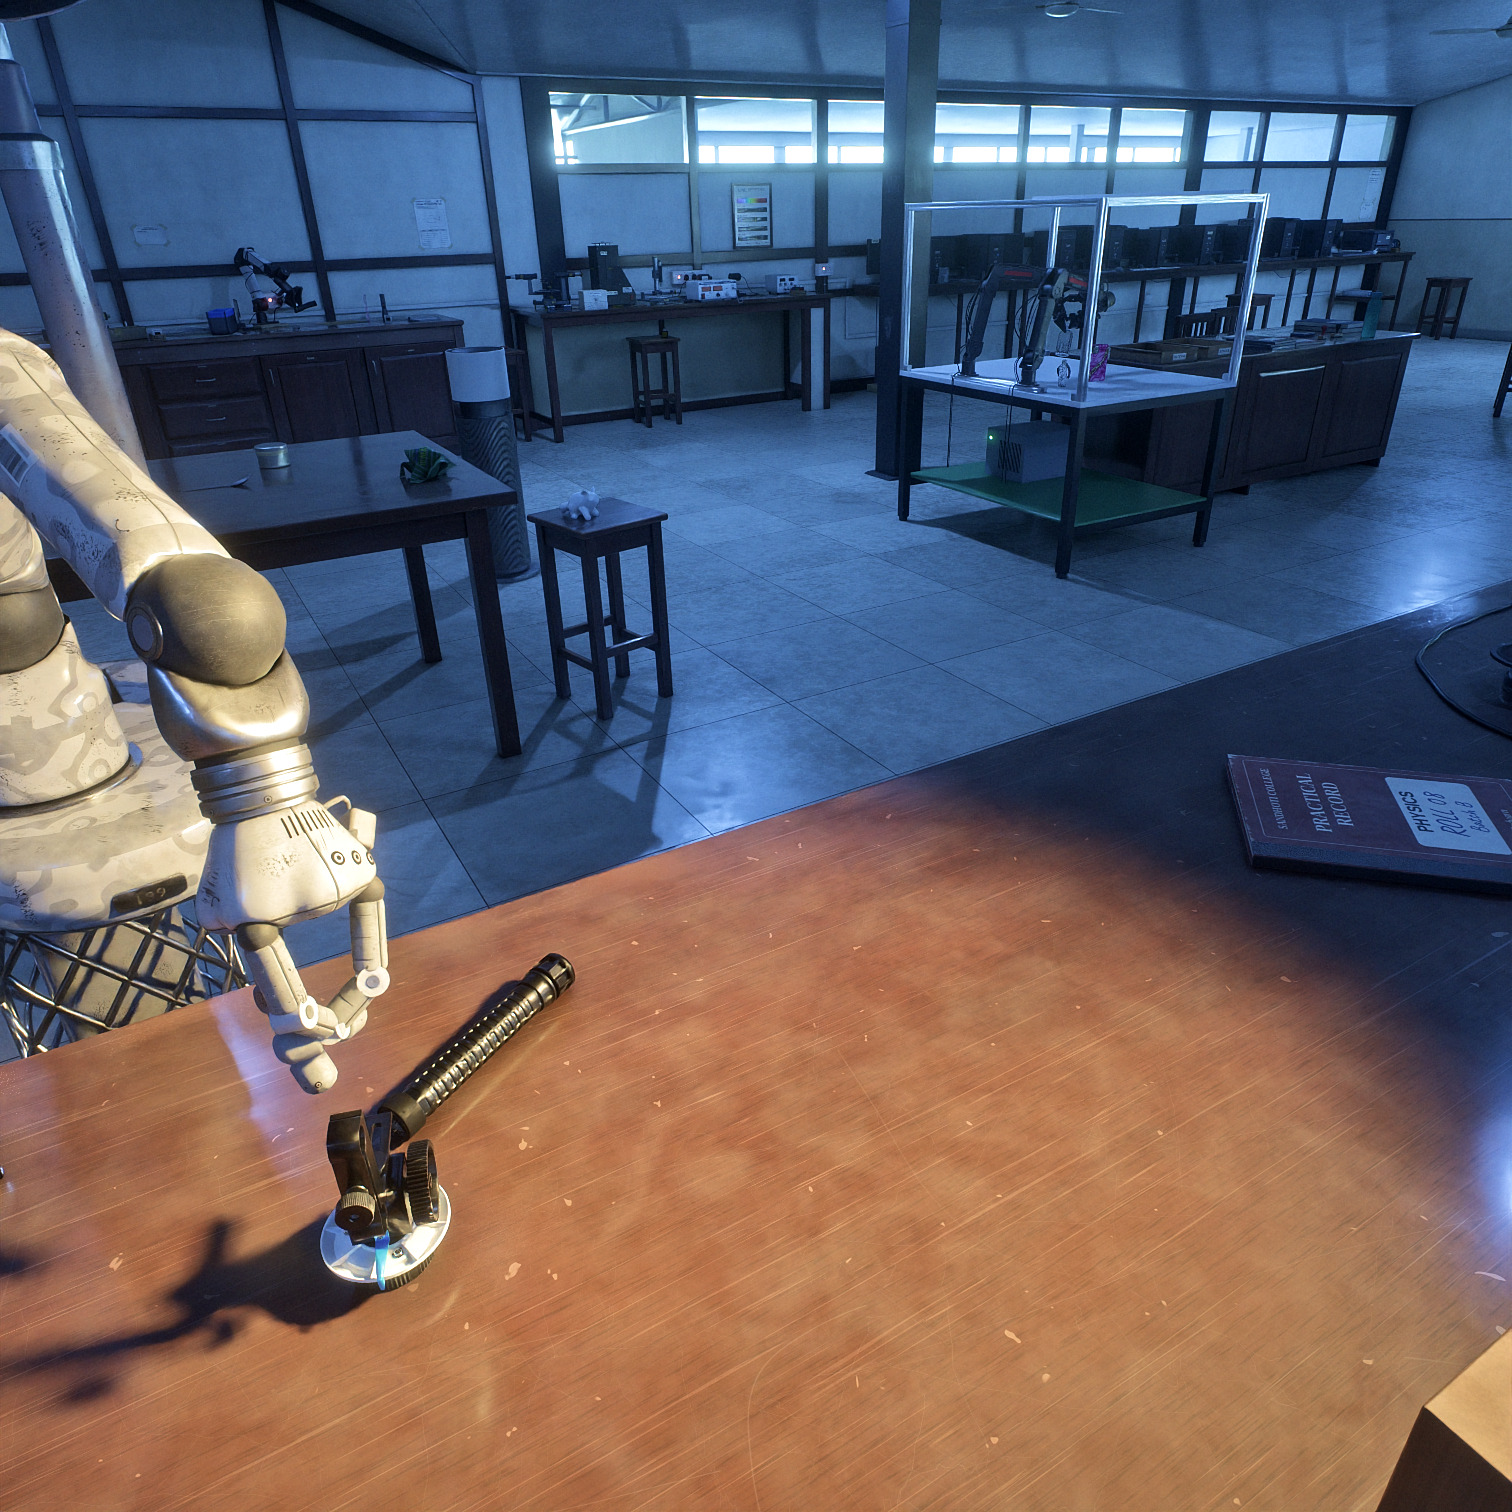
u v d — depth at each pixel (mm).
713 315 7775
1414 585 4369
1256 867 983
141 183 6329
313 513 2631
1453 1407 322
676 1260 629
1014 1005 821
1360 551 4803
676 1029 806
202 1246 645
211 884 545
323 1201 673
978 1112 725
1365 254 11259
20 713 943
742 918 931
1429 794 1068
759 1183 677
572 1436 539
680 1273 621
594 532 3104
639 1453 531
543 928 925
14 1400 563
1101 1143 699
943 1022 806
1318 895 941
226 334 6288
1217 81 9539
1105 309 4508
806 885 974
